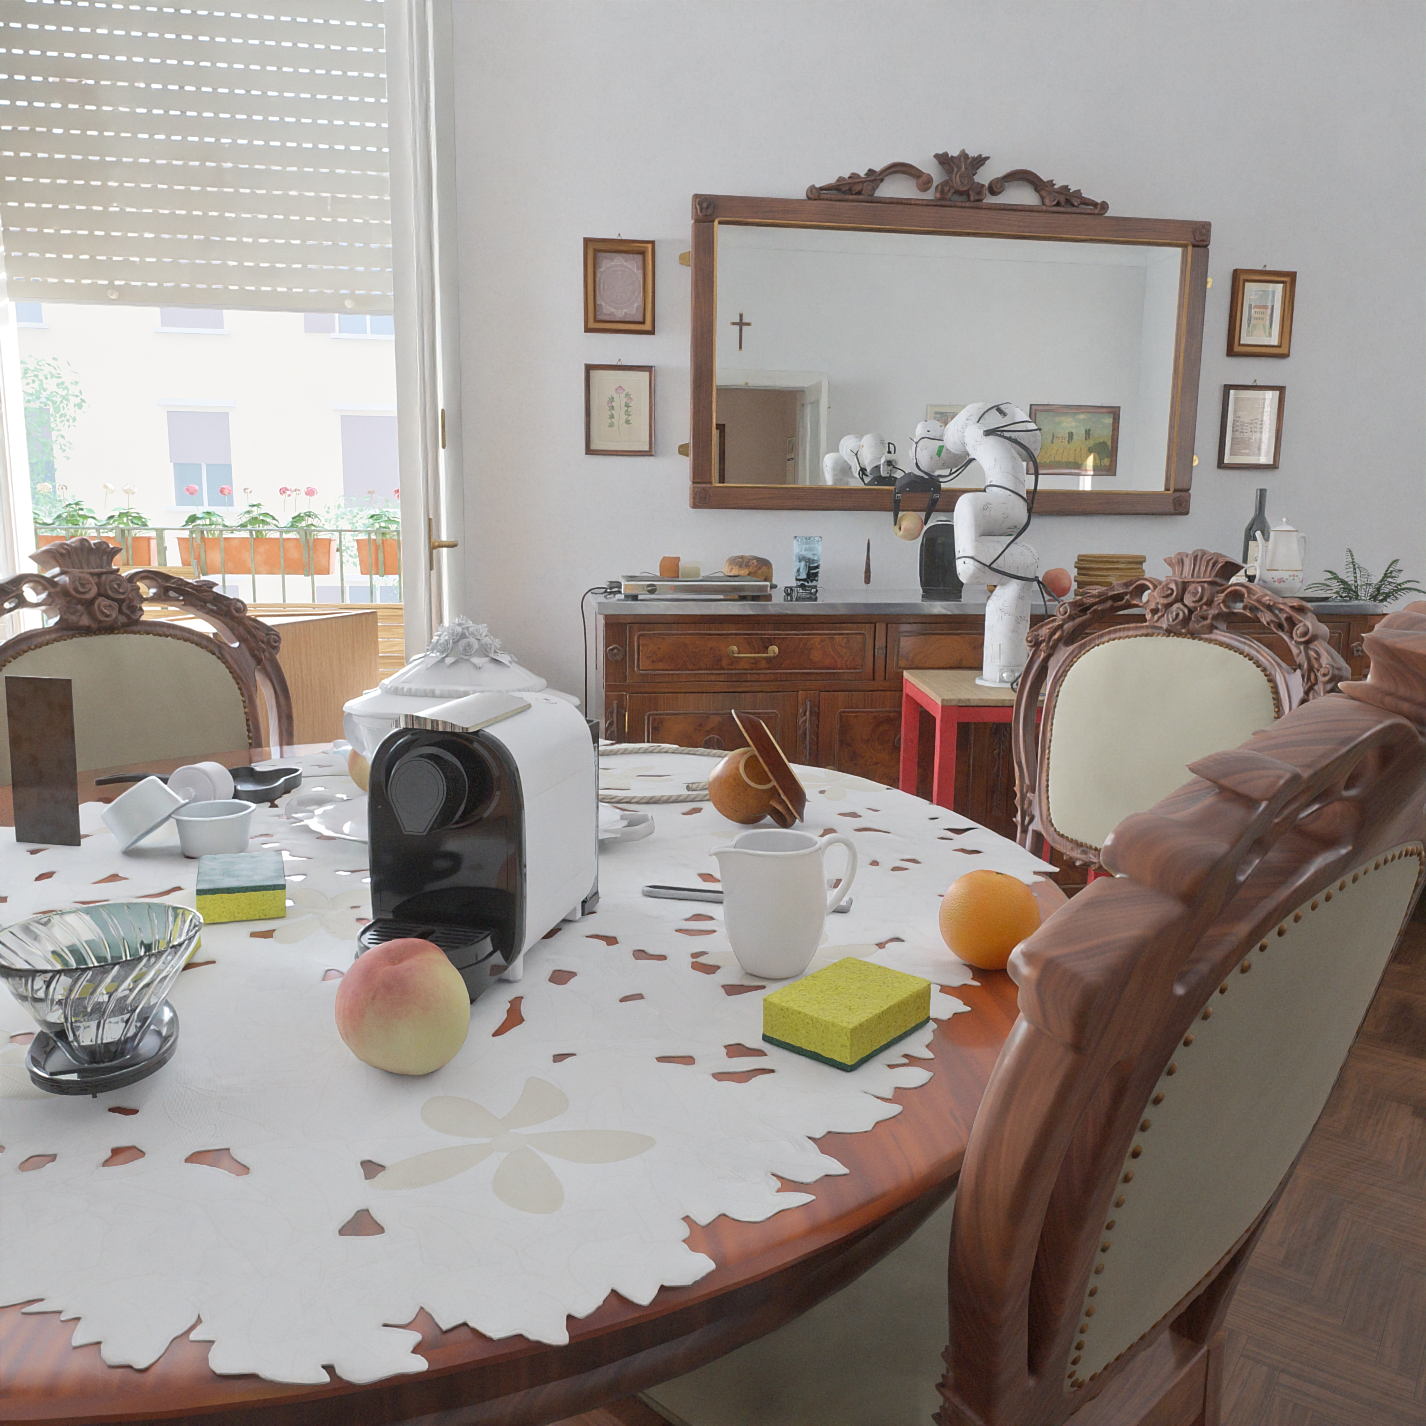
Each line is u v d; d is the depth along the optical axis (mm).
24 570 3009
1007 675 2546
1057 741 1991
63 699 1183
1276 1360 1607
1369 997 838
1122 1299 676
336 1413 552
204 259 3148
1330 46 3345
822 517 3349
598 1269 540
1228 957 582
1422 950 3164
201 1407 471
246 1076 720
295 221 3166
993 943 874
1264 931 597
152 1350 484
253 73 3092
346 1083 713
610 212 3127
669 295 3185
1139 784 1853
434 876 851
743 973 892
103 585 1704
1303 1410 1517
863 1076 730
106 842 1221
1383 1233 1898
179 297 3153
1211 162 3348
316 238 3180
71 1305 511
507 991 853
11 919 989
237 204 3137
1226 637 1804
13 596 1602
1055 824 1972
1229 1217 758
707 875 1138
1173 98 3302
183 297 3154
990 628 2600
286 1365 477
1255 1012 629
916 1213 745
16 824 1213
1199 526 3525
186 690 1775
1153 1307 732
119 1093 697
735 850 867
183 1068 729
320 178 3157
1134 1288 681
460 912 851
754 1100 698
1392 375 3538
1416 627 617
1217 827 539
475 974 804
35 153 3050
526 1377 582
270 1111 678
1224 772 549
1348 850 632
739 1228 574
